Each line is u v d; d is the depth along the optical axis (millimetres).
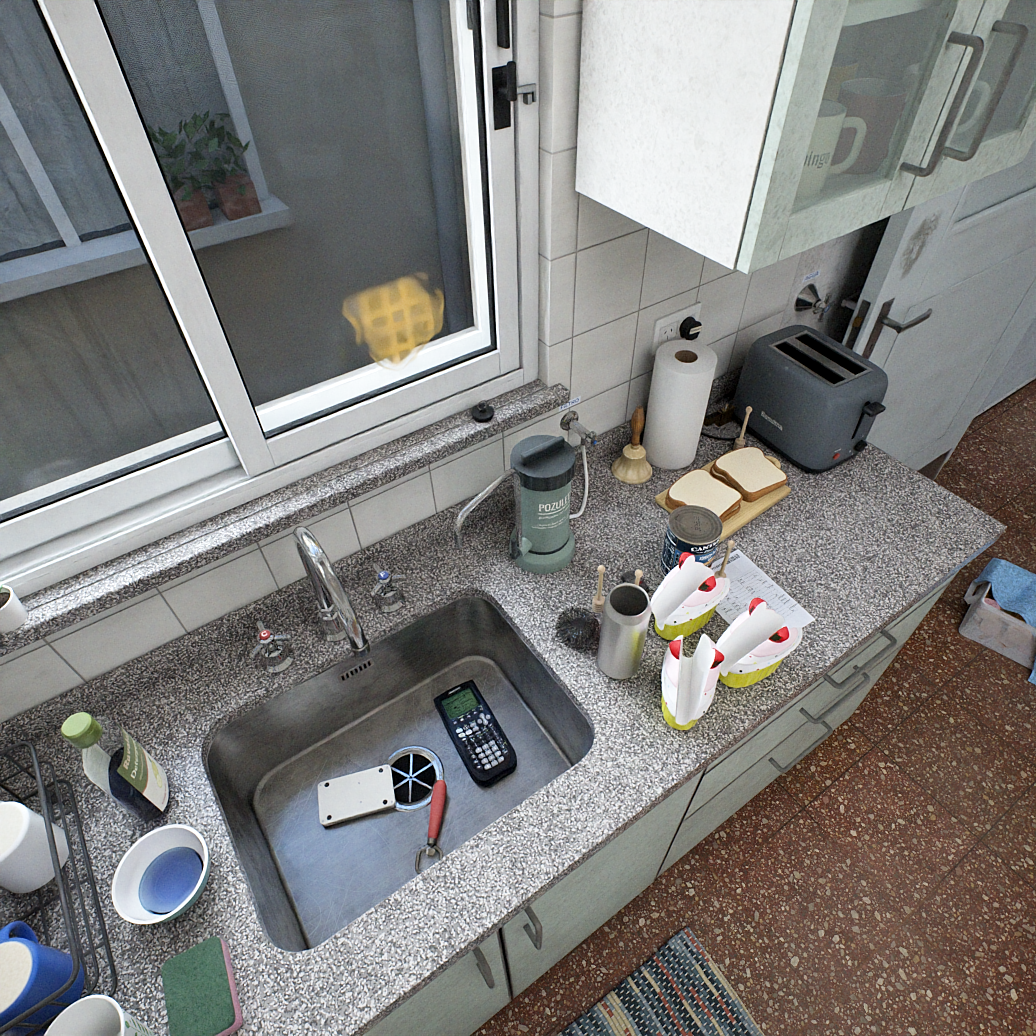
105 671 996
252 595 1074
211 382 857
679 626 1029
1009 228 1570
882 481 1304
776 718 1169
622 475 1317
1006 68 739
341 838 1056
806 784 1792
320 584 994
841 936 1550
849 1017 1447
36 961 684
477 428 1099
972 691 1967
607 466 1352
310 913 985
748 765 1308
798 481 1309
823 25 594
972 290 1668
